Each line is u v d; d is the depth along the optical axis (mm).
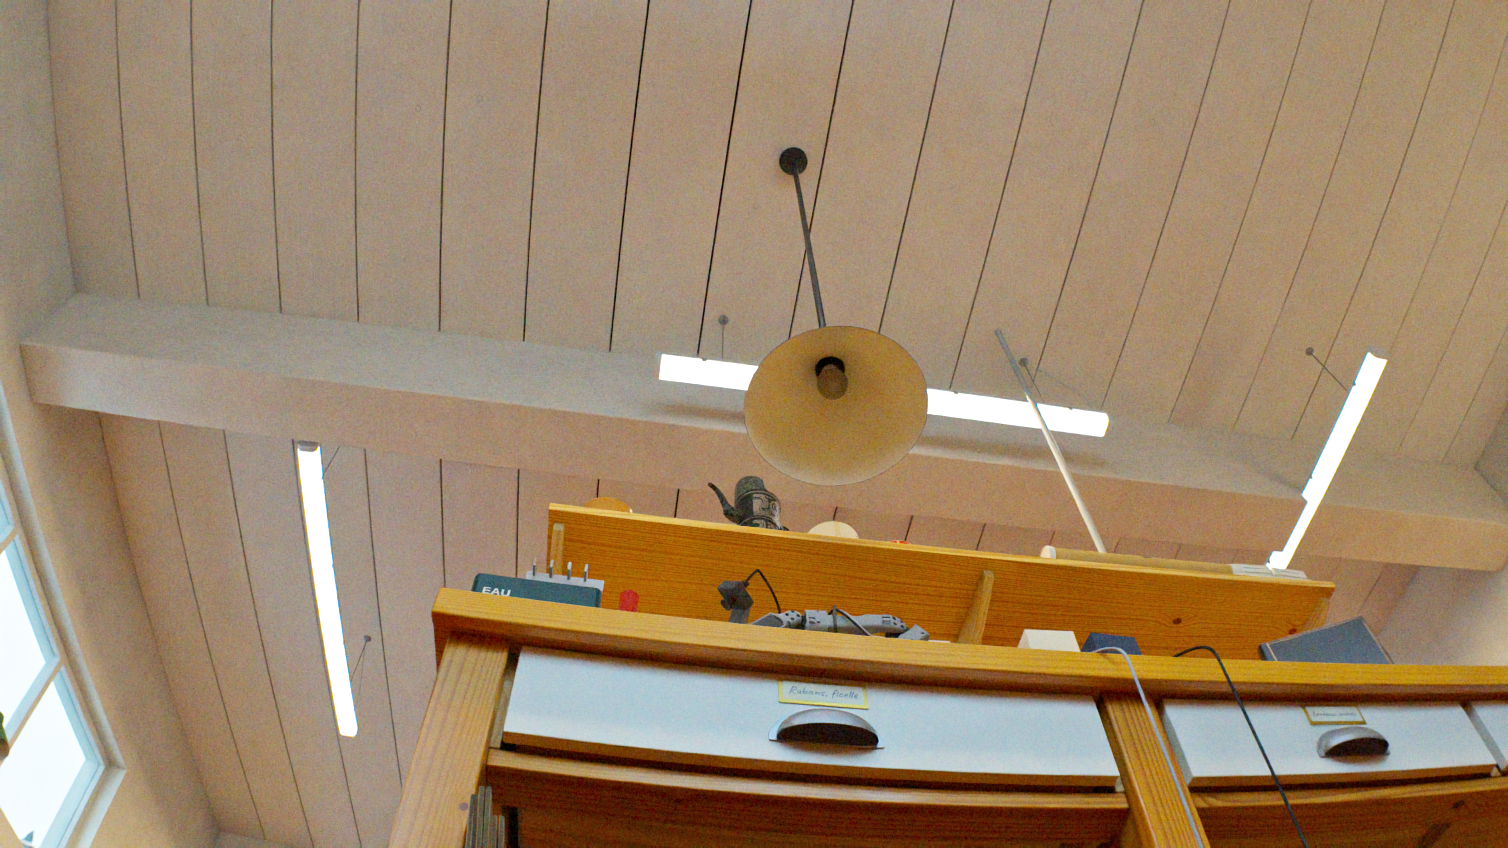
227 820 4987
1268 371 3581
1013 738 879
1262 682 947
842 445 1922
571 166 3111
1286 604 1993
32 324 3000
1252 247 3304
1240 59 2939
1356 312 3446
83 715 3674
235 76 2892
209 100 2928
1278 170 3147
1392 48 2893
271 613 4118
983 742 870
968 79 2989
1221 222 3250
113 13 2735
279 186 3103
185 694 4420
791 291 3366
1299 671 967
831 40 2919
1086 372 3562
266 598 4071
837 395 1872
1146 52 2936
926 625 1984
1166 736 900
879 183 3169
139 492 3763
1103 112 3044
